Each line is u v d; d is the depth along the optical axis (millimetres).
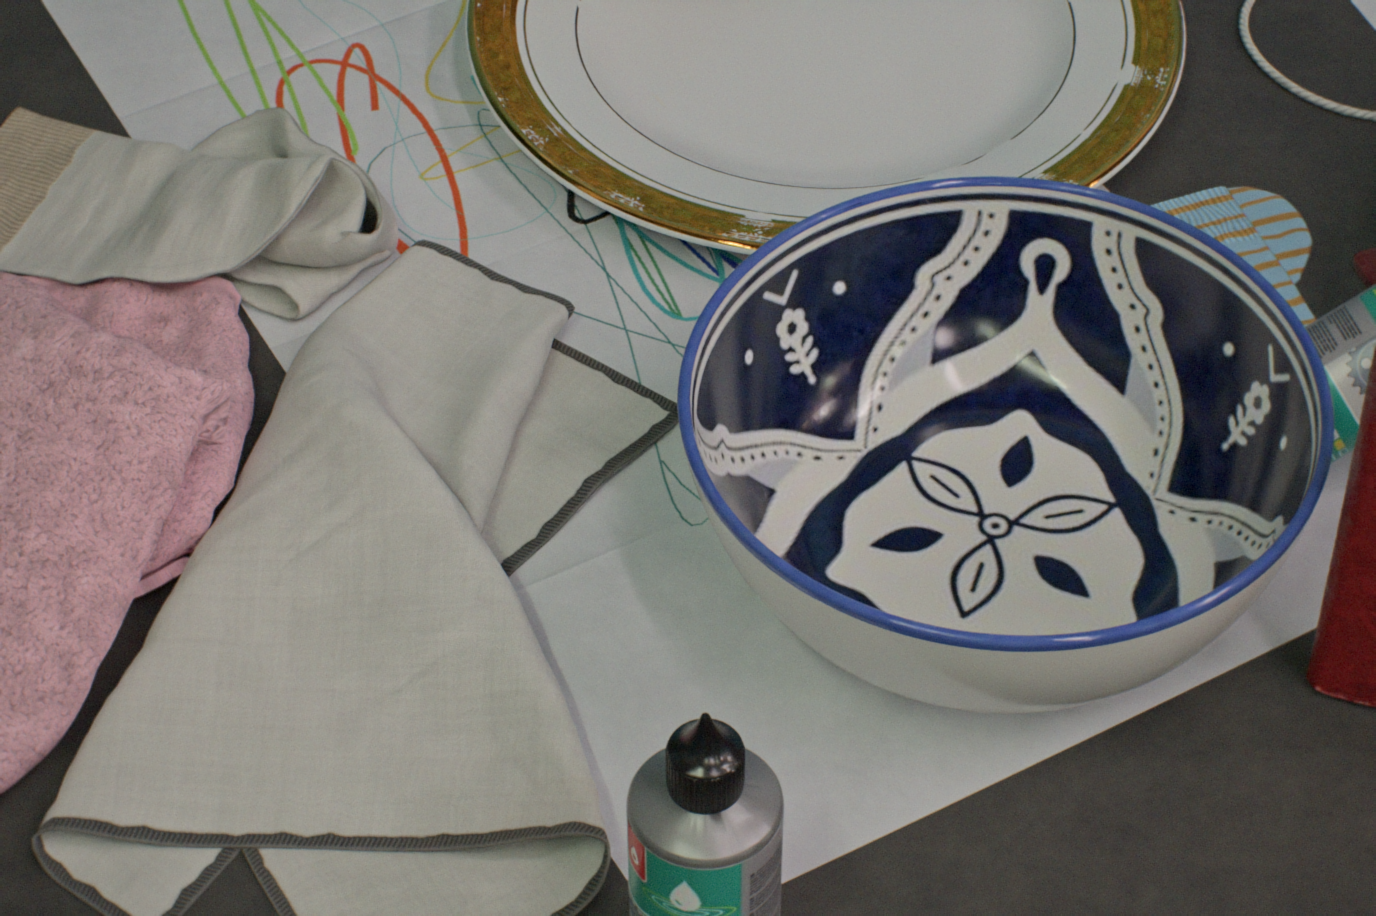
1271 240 1135
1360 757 977
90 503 980
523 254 1133
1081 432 1054
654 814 851
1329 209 1150
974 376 1066
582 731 985
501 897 940
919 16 1216
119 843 953
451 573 993
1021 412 1060
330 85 1197
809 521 1025
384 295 1096
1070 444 1051
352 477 1014
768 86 1187
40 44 1216
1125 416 1053
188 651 987
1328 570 1030
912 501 1034
